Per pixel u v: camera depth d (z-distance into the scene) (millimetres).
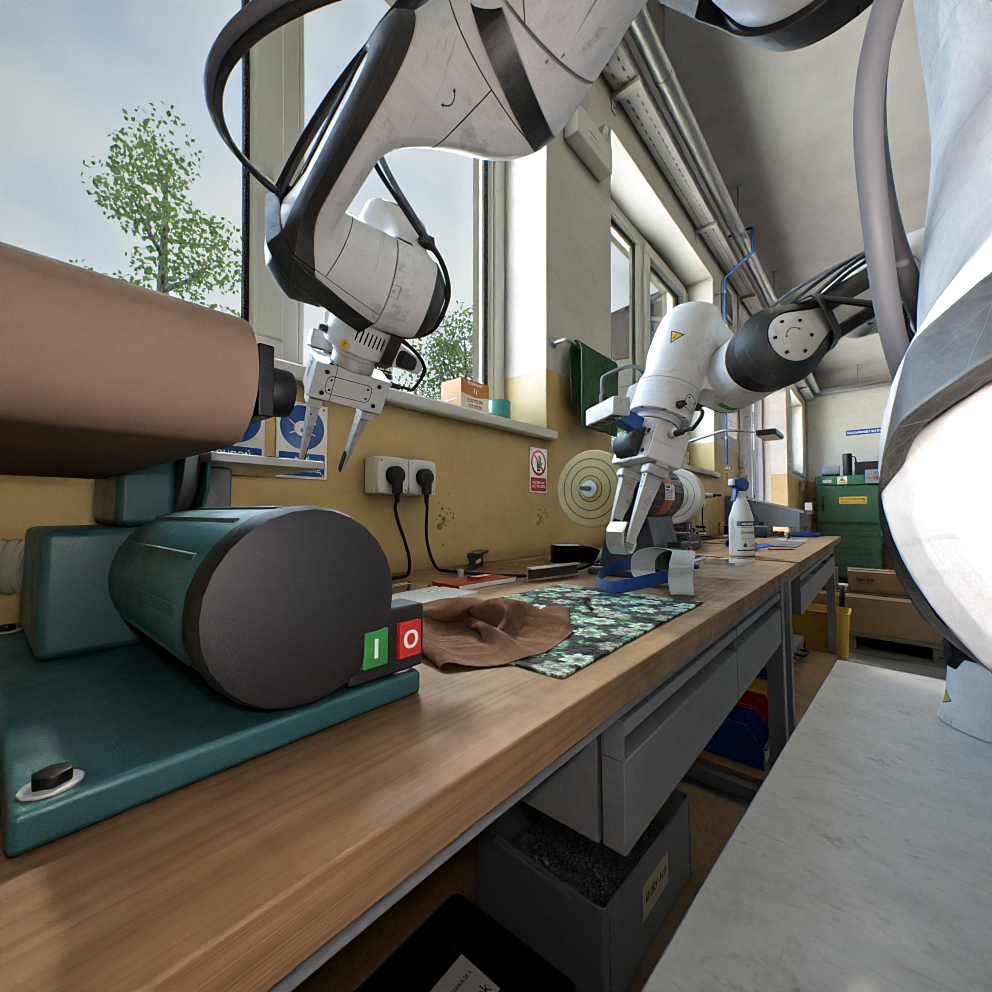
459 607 503
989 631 61
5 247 155
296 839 190
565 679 366
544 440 1499
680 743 571
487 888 901
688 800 1003
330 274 430
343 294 448
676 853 949
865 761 586
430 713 305
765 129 2589
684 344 613
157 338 176
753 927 353
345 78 366
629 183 2257
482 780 245
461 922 793
